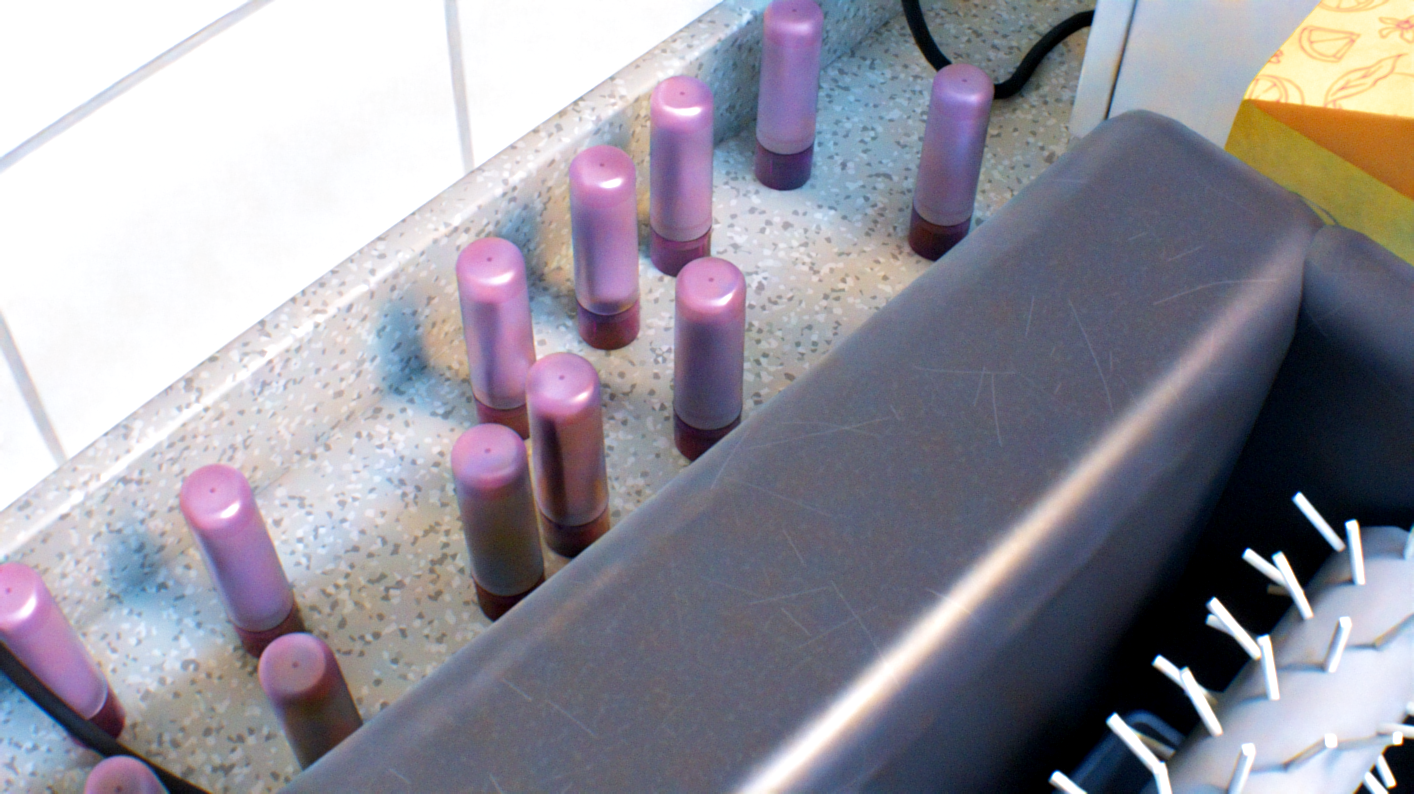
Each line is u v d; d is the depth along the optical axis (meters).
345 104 0.407
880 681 0.188
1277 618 0.282
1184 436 0.223
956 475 0.208
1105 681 0.297
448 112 0.443
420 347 0.471
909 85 0.579
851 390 0.218
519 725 0.180
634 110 0.498
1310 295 0.239
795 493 0.205
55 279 0.352
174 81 0.354
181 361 0.404
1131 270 0.235
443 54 0.429
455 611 0.421
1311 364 0.244
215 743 0.385
